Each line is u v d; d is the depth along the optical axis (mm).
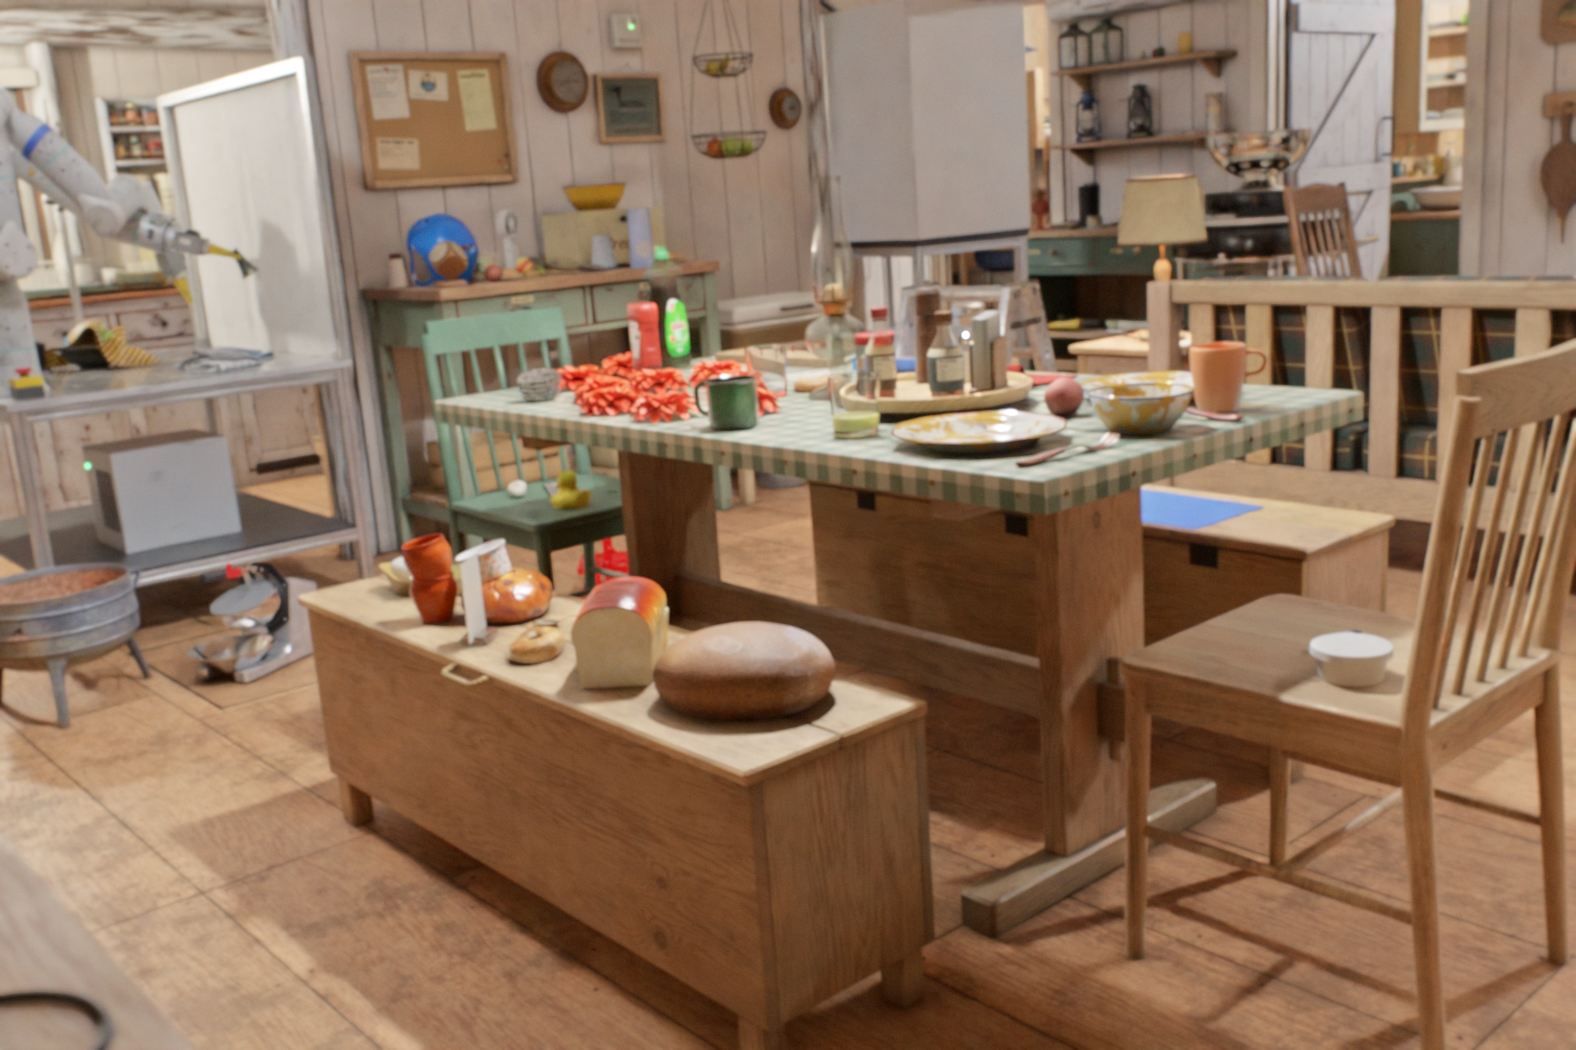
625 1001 2105
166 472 4254
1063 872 2299
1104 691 2308
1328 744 1827
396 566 2631
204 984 2234
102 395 3880
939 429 2183
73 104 6319
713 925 1880
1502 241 5838
